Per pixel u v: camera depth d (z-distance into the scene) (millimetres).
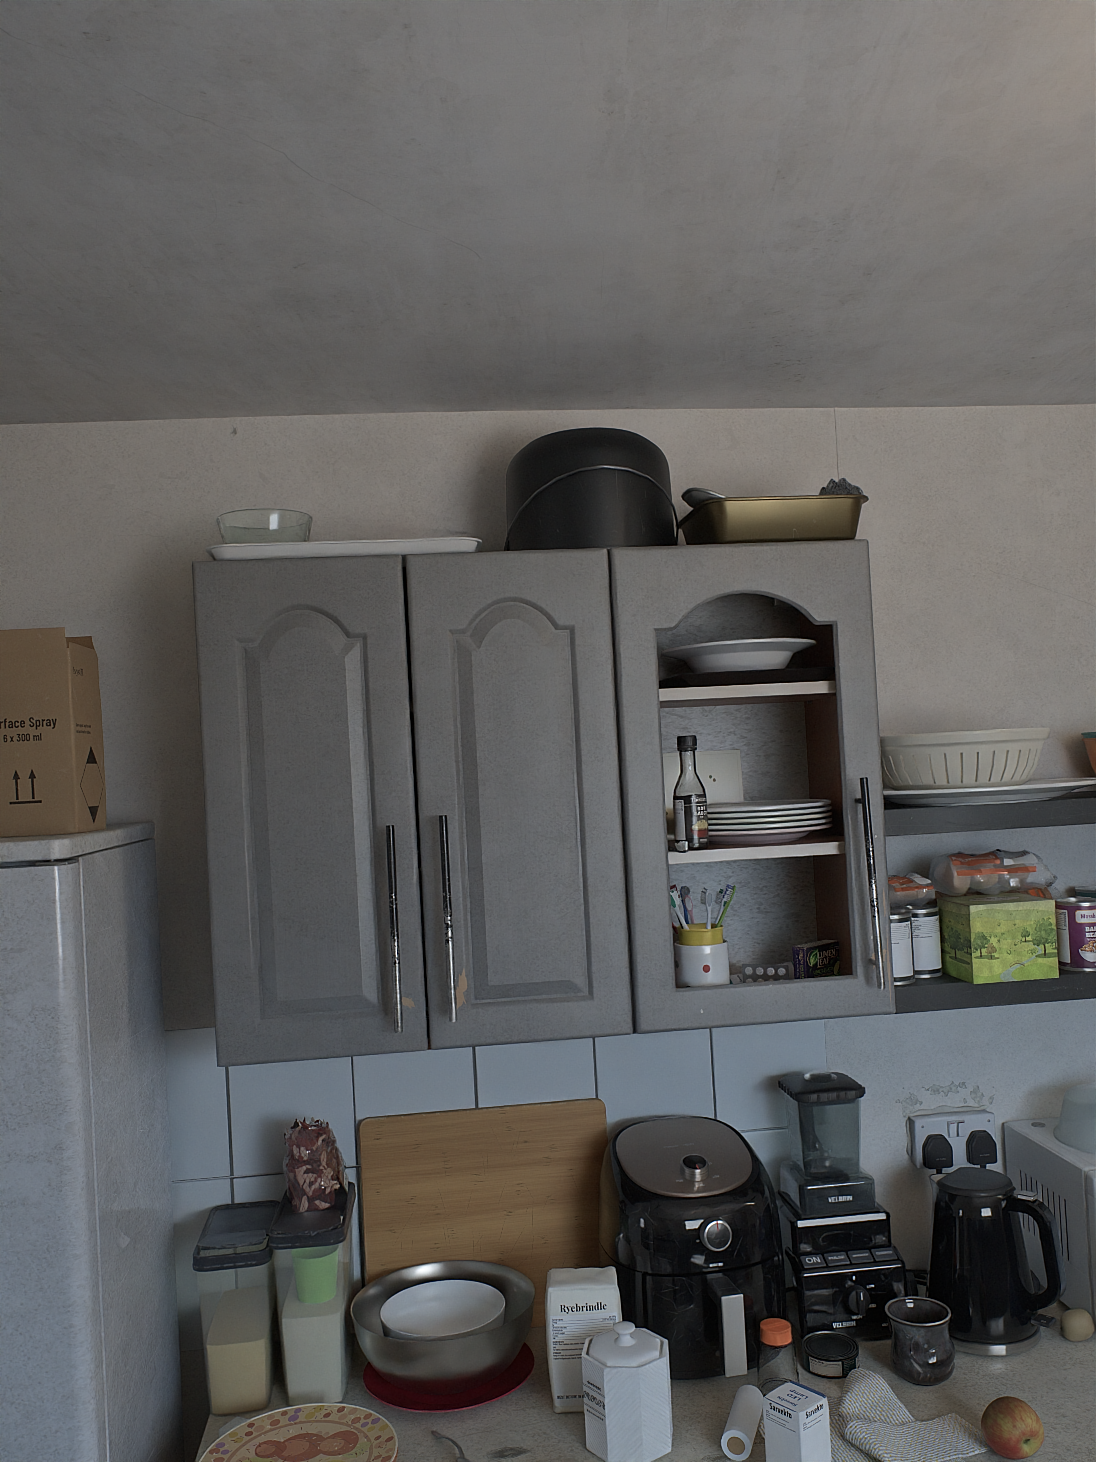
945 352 1884
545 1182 2048
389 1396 1801
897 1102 2153
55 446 2012
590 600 1784
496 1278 1986
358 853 1742
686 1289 1805
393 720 1749
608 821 1781
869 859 1784
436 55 1027
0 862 1456
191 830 2025
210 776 1718
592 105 1117
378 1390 1816
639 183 1275
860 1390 1724
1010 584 2195
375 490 2070
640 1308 1824
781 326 1732
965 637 2184
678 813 1843
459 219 1342
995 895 2011
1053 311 1729
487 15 975
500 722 1767
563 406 2086
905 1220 2151
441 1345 1735
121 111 1097
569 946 1772
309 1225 1819
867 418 2171
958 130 1199
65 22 964
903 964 1927
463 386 1948
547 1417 1748
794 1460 1524
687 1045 2105
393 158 1200
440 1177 2030
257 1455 1618
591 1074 2086
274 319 1618
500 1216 2036
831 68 1076
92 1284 1478
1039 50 1068
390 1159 2024
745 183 1285
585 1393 1656
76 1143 1461
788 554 1819
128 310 1563
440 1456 1663
